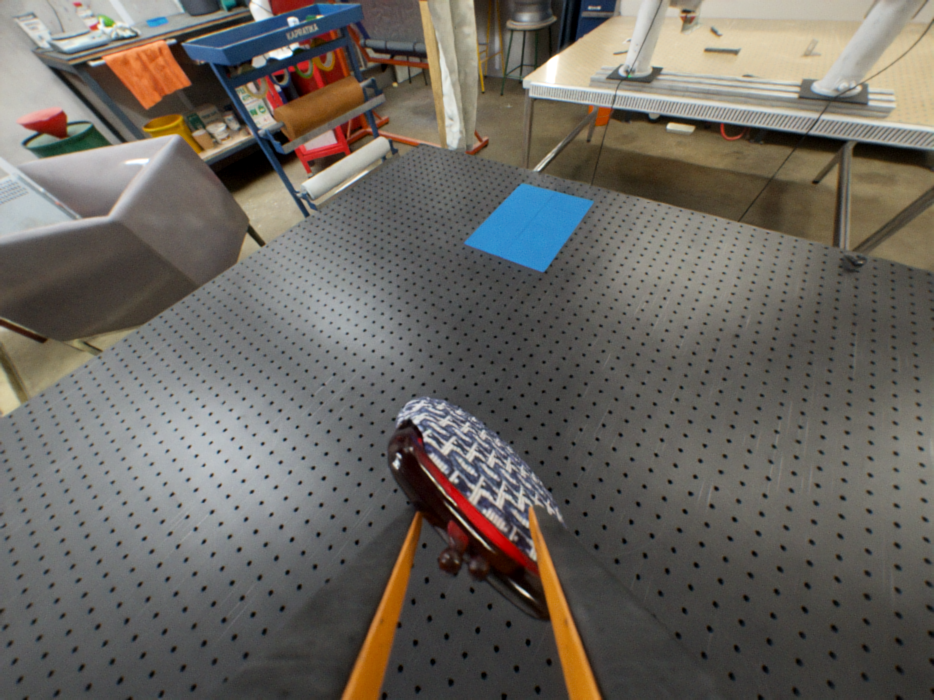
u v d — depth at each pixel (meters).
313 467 0.437
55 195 1.301
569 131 2.557
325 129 1.388
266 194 2.382
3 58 1.703
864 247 1.138
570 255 0.637
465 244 0.686
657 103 1.140
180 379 0.540
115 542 0.399
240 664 0.322
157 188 1.091
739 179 1.970
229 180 2.572
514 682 0.298
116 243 0.968
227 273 0.699
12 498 0.444
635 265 0.604
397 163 0.934
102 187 1.266
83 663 0.333
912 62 1.115
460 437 0.140
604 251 0.635
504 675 0.302
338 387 0.504
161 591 0.365
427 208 0.781
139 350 0.587
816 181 1.862
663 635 0.061
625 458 0.405
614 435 0.423
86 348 1.294
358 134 2.771
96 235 0.937
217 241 1.324
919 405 0.413
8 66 1.725
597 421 0.436
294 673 0.054
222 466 0.445
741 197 1.863
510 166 0.866
